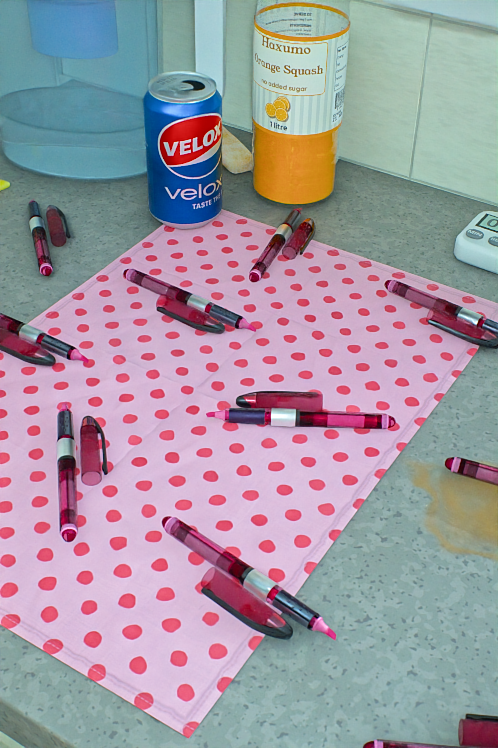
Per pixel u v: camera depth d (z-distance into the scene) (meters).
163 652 0.529
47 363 0.704
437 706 0.508
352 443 0.656
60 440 0.636
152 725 0.497
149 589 0.561
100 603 0.553
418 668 0.526
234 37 0.959
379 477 0.632
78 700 0.507
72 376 0.703
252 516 0.605
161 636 0.537
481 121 0.868
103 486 0.622
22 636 0.535
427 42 0.857
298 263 0.821
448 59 0.854
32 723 0.500
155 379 0.702
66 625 0.541
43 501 0.611
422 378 0.709
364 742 0.492
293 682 0.518
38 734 0.504
